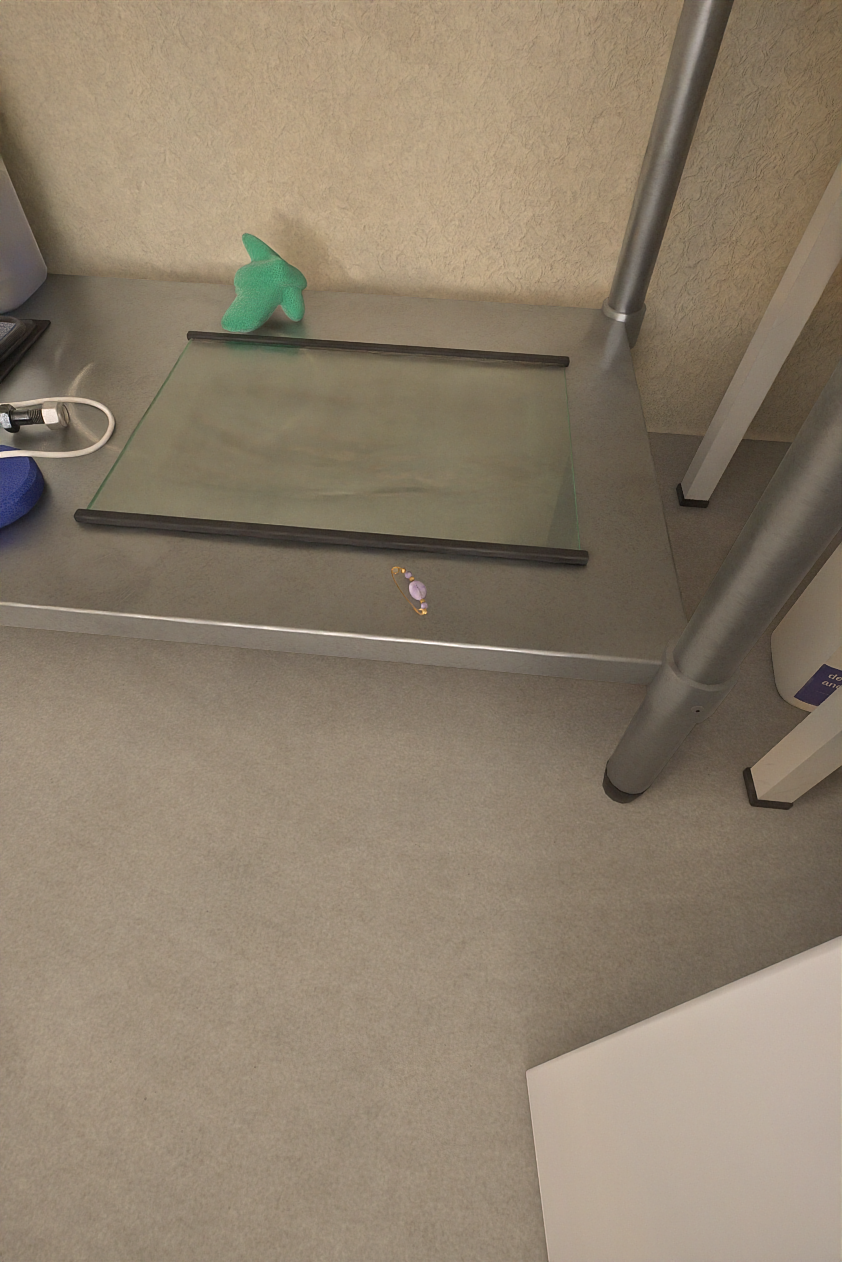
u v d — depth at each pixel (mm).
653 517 534
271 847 559
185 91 679
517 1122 445
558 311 750
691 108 587
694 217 723
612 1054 270
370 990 493
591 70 633
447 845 563
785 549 327
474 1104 451
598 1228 294
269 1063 464
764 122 651
